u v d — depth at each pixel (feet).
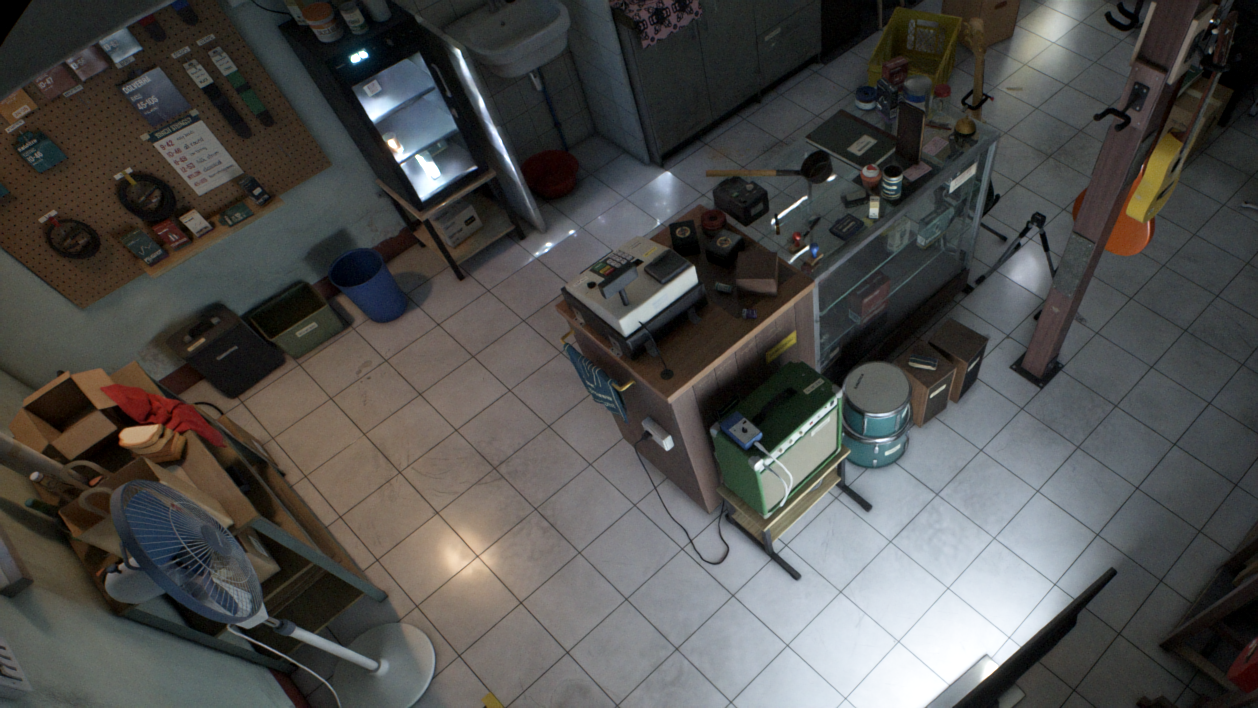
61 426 7.733
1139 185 7.343
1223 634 7.831
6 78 1.304
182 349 10.142
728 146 13.142
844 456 9.065
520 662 9.009
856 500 9.789
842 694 8.737
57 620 6.015
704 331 7.437
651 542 9.681
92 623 6.408
